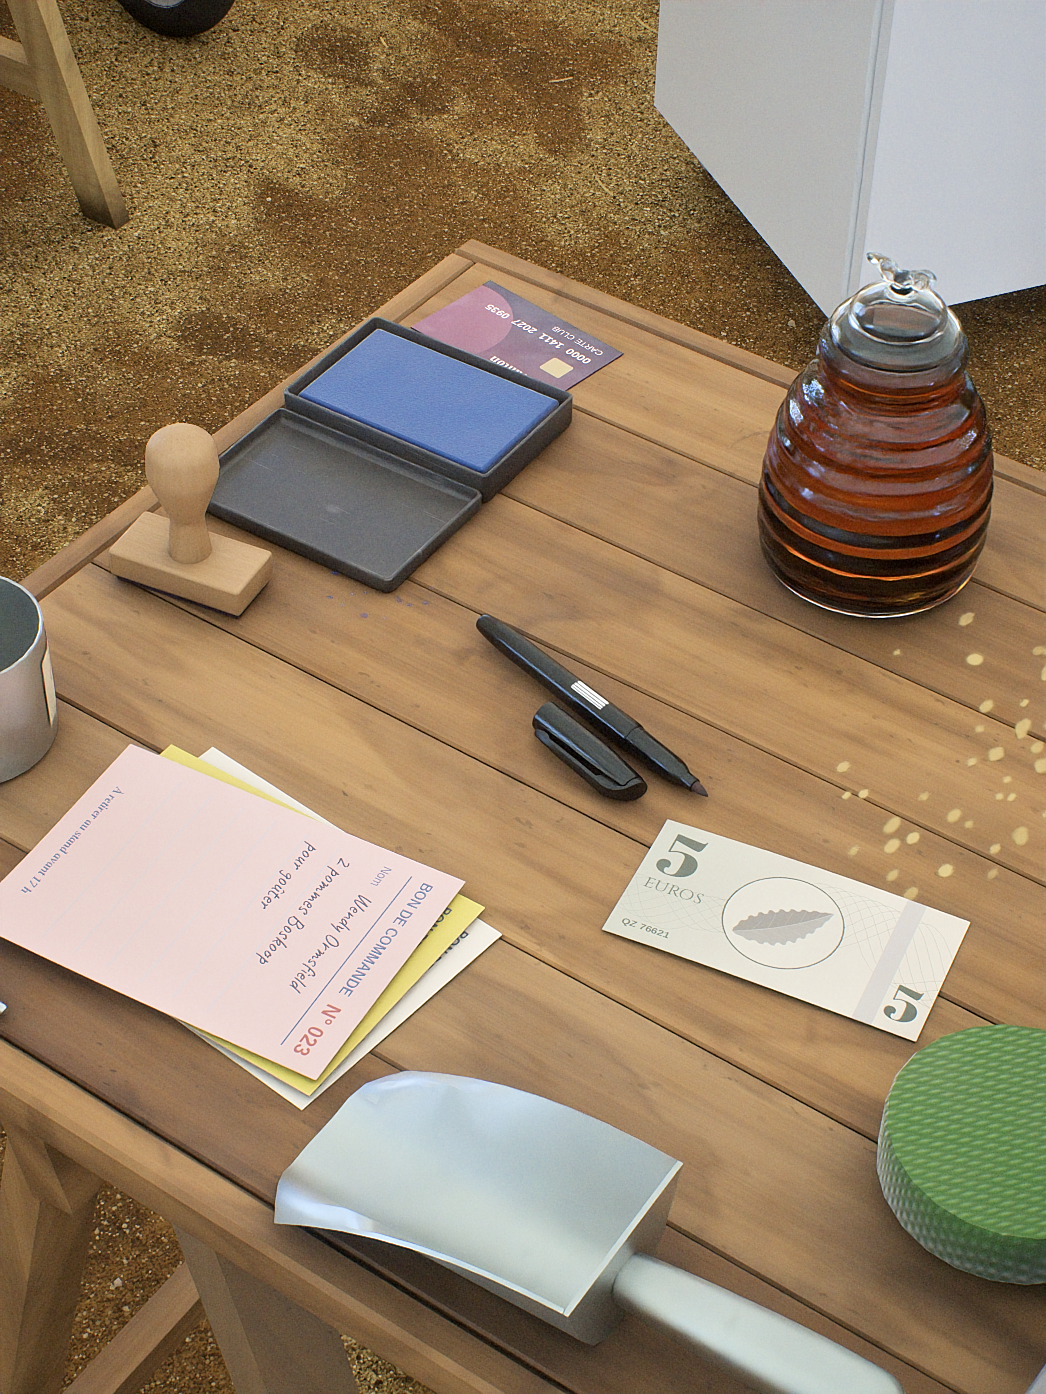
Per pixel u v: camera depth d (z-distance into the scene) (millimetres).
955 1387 804
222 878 947
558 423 1145
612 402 1172
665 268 2598
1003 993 920
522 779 996
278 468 1128
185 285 2564
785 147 2398
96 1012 907
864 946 933
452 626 1059
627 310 1225
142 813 970
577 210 2674
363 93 2840
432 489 1119
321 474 1126
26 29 2442
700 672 1041
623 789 980
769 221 2473
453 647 1050
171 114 2802
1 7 2970
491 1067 893
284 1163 861
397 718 1021
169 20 2893
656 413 1166
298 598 1070
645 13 2981
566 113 2815
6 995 912
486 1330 815
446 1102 852
